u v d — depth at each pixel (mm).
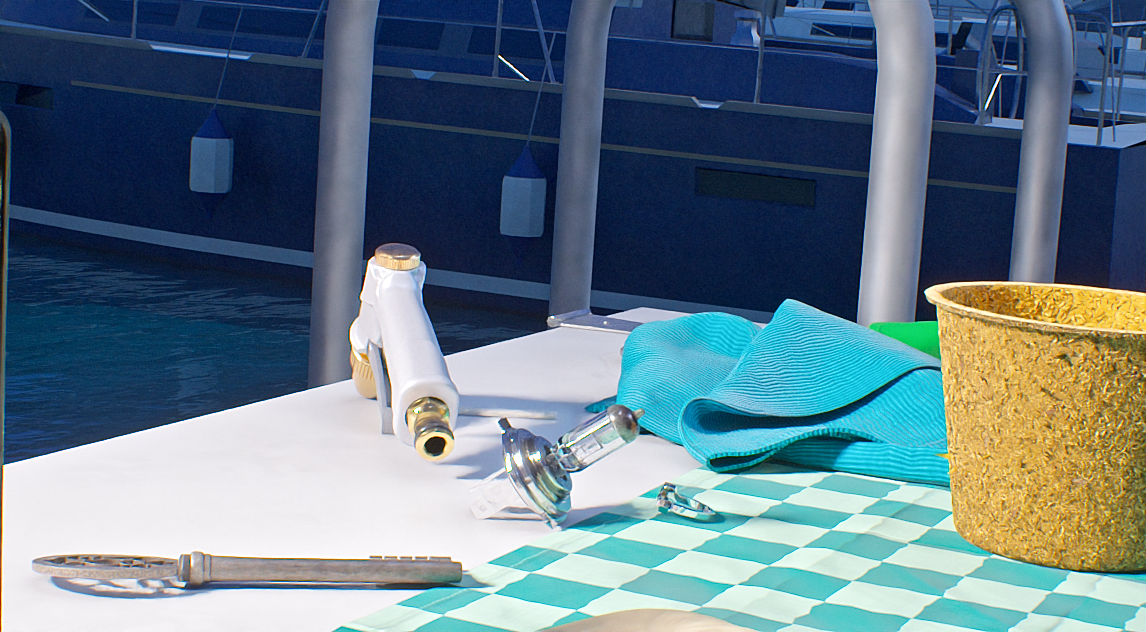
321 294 1538
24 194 12971
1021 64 11242
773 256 10464
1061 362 749
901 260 1342
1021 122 10801
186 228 12153
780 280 10488
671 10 12056
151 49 11997
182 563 676
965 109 10430
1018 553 778
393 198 11332
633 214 10724
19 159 12868
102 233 12614
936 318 10213
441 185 11176
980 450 780
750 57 10830
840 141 10193
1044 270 1706
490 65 11549
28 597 657
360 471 864
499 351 1179
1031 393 758
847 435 923
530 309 11175
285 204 11705
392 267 945
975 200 9979
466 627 657
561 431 972
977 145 9931
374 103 11246
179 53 11861
